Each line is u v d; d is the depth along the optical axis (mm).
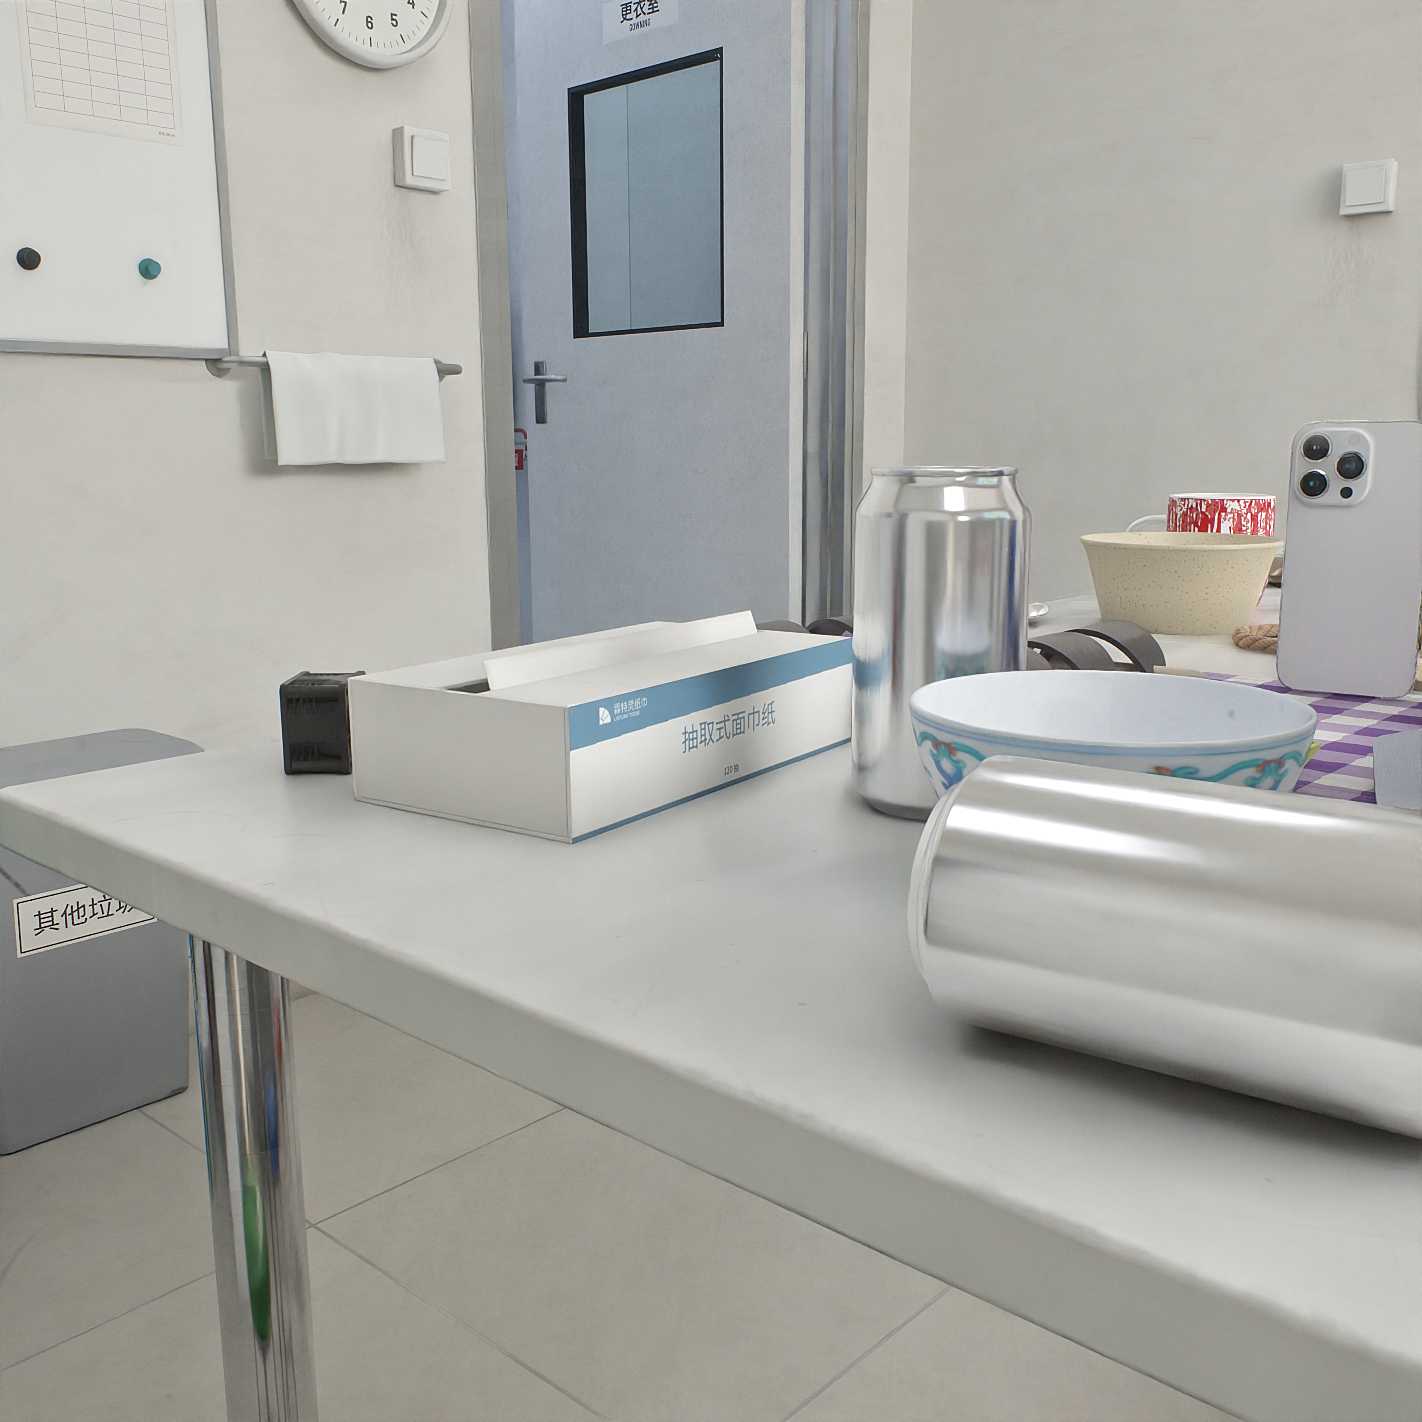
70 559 1896
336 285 2139
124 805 561
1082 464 2982
